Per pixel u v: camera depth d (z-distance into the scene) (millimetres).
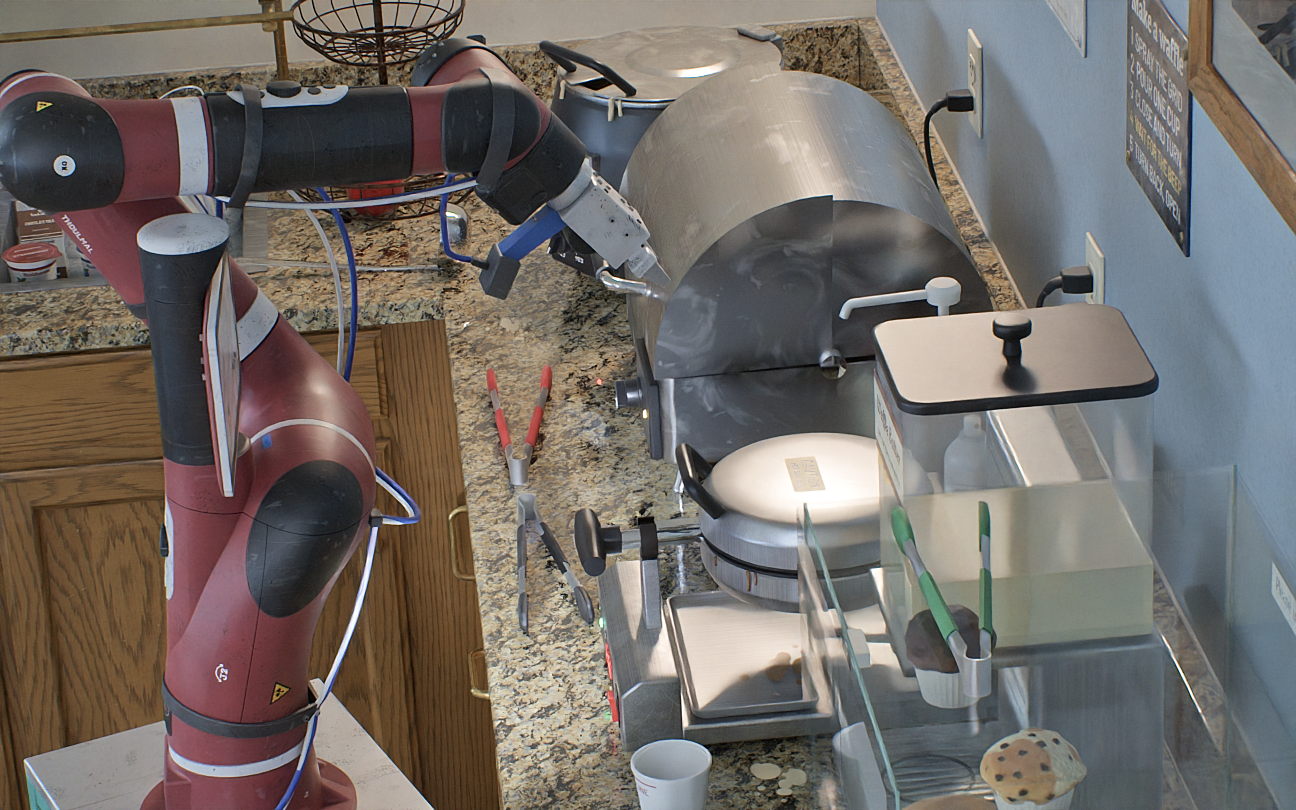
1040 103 3767
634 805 3214
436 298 4335
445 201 3419
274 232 4562
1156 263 3266
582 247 3412
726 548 3265
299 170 3140
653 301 3745
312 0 4597
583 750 3309
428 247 4488
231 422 3155
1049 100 3715
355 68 4849
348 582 4514
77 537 4442
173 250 3091
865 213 3662
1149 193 3250
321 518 3196
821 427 3753
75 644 4509
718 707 3292
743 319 3690
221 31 4839
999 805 2575
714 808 3202
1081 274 3528
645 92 4190
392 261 4450
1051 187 3746
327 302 4338
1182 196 3117
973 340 3022
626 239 3398
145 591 4483
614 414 3995
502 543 3712
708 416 3734
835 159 3766
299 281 4405
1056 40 3649
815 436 3390
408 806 3377
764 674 3345
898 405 2926
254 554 3195
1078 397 2919
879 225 3670
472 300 4321
